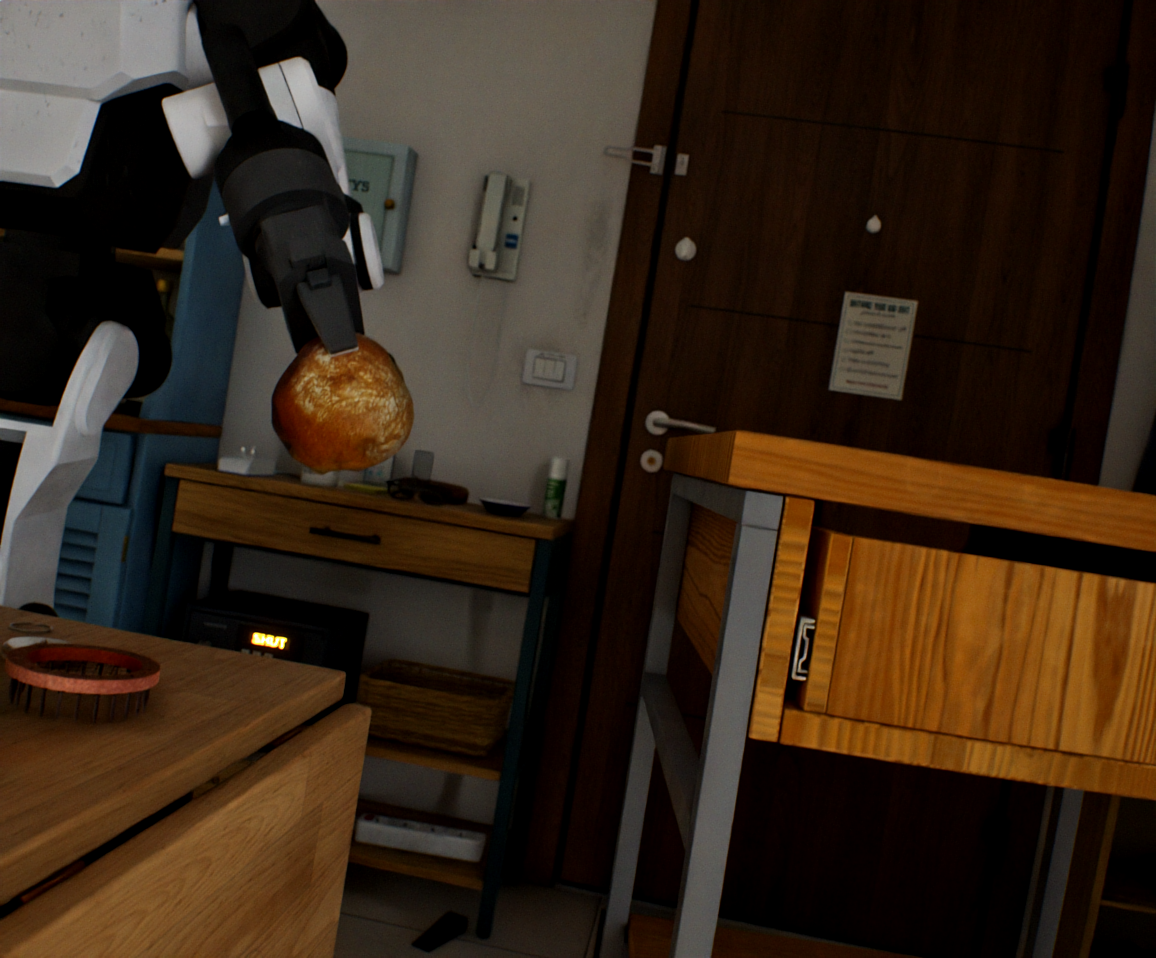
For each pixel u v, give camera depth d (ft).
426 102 8.137
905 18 7.692
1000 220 7.606
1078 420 7.493
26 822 1.639
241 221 2.700
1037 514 2.238
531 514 7.805
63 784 1.819
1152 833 7.461
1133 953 7.064
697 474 2.783
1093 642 2.232
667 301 7.902
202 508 7.227
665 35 7.864
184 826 1.936
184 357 7.555
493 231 7.880
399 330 8.160
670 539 3.806
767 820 7.801
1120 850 7.488
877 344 7.709
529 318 8.033
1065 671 2.233
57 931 1.514
